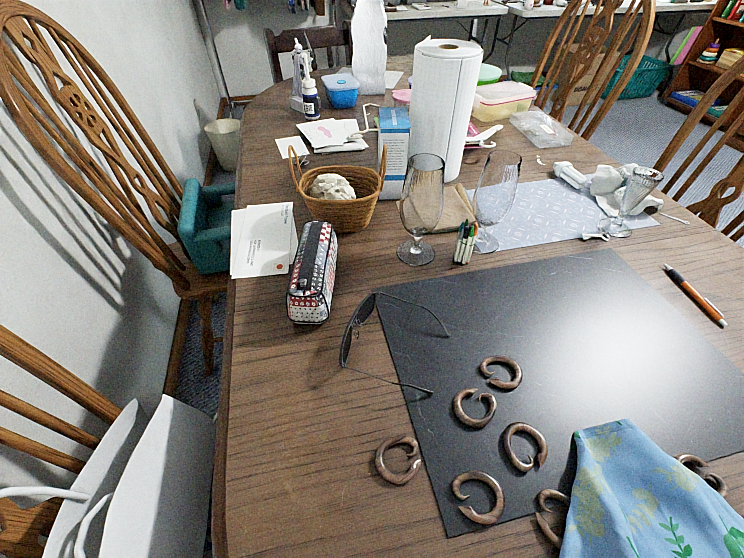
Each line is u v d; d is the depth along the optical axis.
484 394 0.481
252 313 0.595
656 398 0.484
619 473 0.414
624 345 0.544
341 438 0.452
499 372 0.513
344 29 1.878
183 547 0.504
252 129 1.110
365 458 0.435
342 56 3.196
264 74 3.160
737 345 0.547
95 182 0.800
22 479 0.640
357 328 0.573
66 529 0.421
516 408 0.476
